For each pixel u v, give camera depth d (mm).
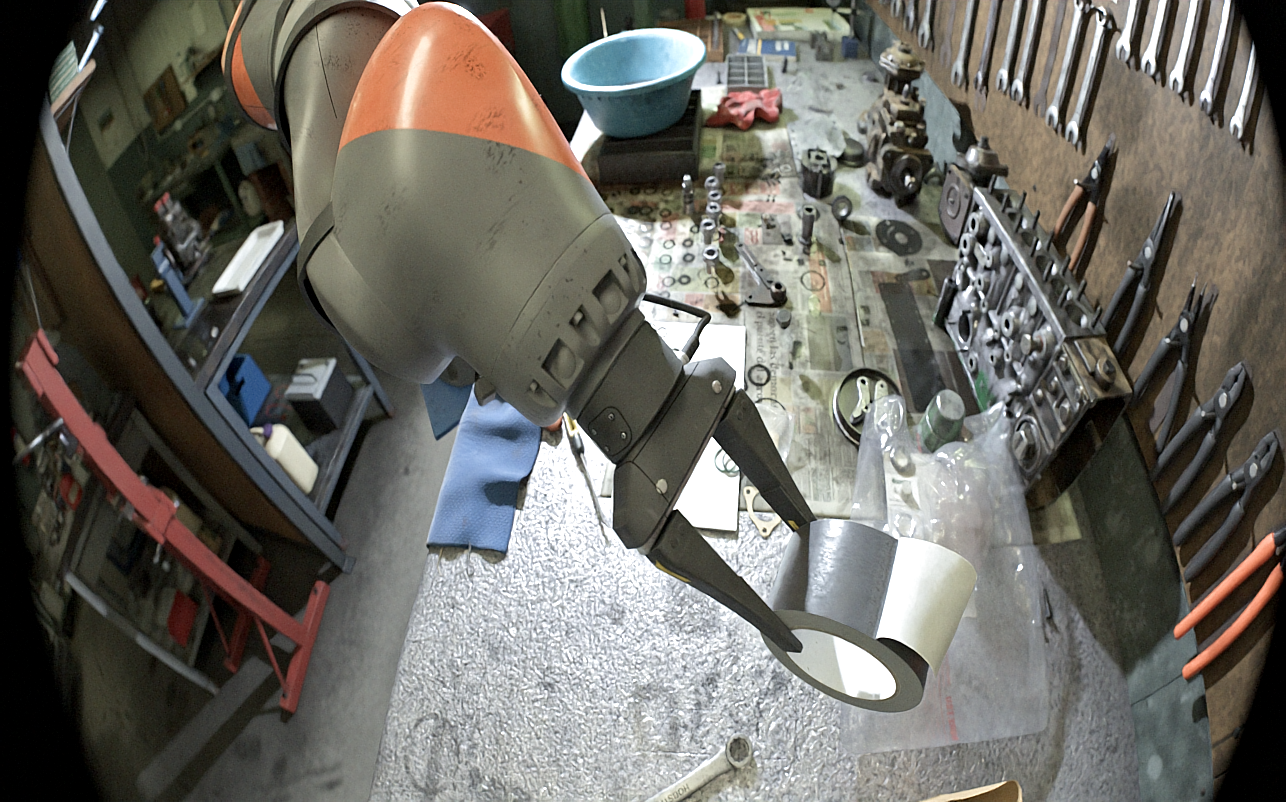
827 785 400
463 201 192
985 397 587
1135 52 323
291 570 1571
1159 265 338
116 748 956
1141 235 367
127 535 1496
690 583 247
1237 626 173
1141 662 334
